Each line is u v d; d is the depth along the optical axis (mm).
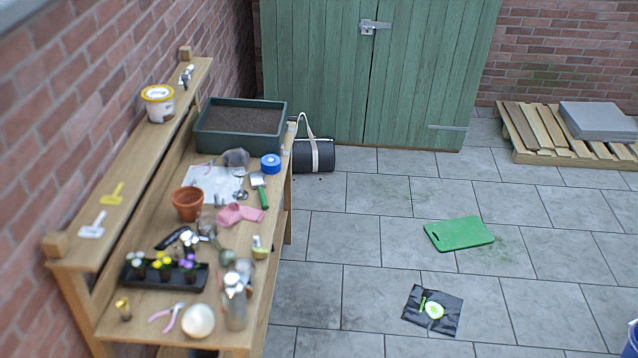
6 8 1084
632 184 3579
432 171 3636
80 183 1500
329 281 2790
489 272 2879
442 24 3182
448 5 3104
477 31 3194
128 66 1775
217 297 1632
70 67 1404
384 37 3267
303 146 3446
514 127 3944
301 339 2492
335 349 2452
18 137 1198
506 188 3502
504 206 3348
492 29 3179
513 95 4321
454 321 2598
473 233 3091
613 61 4061
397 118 3652
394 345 2480
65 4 1359
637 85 4177
